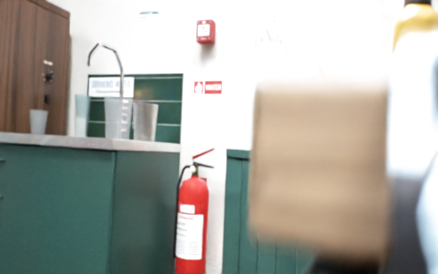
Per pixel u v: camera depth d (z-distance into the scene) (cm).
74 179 152.0
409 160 6.9
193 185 171.7
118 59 192.3
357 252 8.1
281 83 8.8
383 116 7.8
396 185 6.9
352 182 8.0
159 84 197.4
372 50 157.6
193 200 170.5
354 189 8.0
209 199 185.2
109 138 144.7
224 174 182.4
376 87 7.9
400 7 154.0
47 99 202.6
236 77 181.5
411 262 6.6
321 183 8.3
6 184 166.7
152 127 174.6
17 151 164.8
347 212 8.1
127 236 154.9
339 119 8.2
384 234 7.8
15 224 163.8
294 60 170.4
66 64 214.3
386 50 155.5
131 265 158.2
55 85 207.8
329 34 164.7
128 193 154.3
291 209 8.5
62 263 152.8
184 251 170.6
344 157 8.1
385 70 8.0
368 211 7.9
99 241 146.0
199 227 171.2
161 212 177.8
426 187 6.7
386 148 7.8
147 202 166.9
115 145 145.3
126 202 153.3
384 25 156.2
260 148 8.9
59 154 155.5
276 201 8.7
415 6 71.6
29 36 192.7
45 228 157.1
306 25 168.8
